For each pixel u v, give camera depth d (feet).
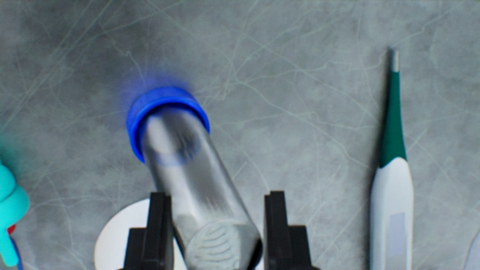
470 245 1.506
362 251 1.444
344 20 1.229
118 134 1.216
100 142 1.214
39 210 1.238
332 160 1.339
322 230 1.399
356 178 1.368
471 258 1.519
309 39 1.228
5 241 1.159
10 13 1.093
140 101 1.183
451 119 1.365
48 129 1.183
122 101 1.193
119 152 1.230
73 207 1.251
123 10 1.132
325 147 1.323
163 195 0.941
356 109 1.306
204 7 1.161
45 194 1.229
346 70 1.269
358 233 1.423
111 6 1.125
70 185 1.233
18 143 1.180
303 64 1.244
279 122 1.279
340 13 1.222
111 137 1.215
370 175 1.373
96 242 1.290
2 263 1.263
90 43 1.141
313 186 1.352
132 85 1.186
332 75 1.266
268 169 1.314
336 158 1.339
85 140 1.206
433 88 1.327
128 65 1.171
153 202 0.929
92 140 1.209
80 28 1.128
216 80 1.218
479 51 1.318
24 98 1.152
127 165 1.243
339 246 1.425
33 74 1.139
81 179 1.233
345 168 1.353
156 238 0.873
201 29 1.175
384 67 1.285
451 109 1.355
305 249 0.898
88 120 1.193
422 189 1.416
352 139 1.330
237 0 1.170
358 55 1.262
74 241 1.279
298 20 1.209
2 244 1.160
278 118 1.276
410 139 1.361
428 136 1.368
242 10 1.178
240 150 1.284
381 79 1.293
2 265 1.264
